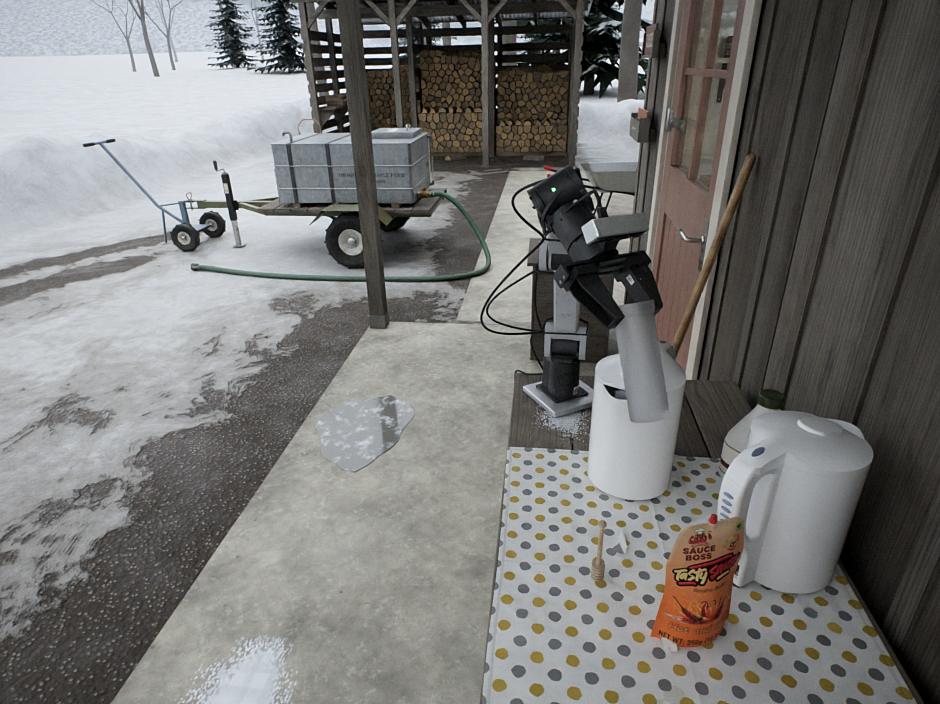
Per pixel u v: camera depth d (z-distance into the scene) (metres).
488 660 0.787
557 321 1.262
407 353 3.461
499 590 0.890
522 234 5.793
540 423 1.297
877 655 0.784
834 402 1.024
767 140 1.378
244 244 5.596
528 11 9.532
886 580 0.861
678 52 2.335
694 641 0.790
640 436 0.998
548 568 0.926
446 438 2.667
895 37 0.887
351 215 4.730
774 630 0.820
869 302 0.927
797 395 1.170
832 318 1.041
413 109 10.384
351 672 1.652
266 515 2.235
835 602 0.860
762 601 0.863
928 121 0.792
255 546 2.092
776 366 1.278
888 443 0.865
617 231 0.751
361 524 2.180
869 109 0.949
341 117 10.496
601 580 0.900
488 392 3.031
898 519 0.837
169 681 1.642
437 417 2.827
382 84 11.138
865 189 0.951
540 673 0.769
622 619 0.840
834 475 0.774
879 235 0.907
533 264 3.060
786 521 0.825
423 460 2.522
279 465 2.514
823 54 1.115
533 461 1.174
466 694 1.587
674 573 0.756
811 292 1.120
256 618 1.820
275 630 1.780
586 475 1.131
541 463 1.168
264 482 2.413
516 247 5.391
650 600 0.868
